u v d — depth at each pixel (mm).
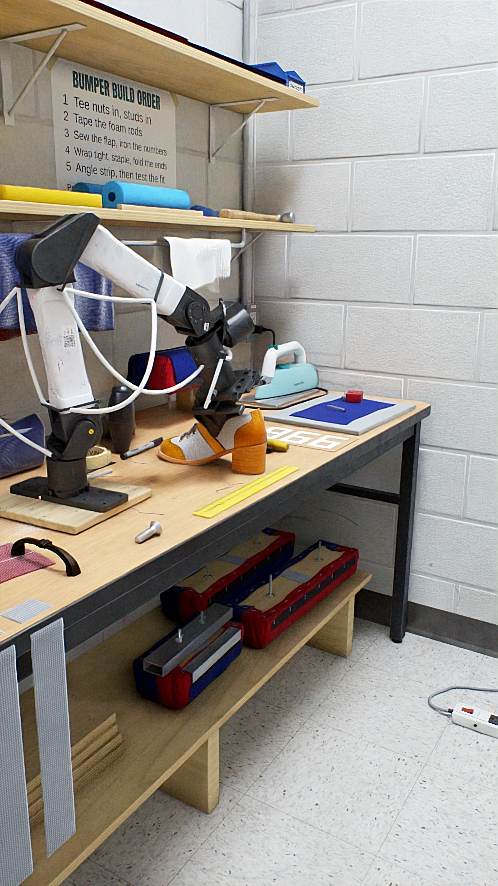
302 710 1823
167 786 1530
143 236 1775
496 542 2006
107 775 1286
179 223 1496
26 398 1530
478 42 1759
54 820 864
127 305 1762
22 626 784
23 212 1149
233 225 1667
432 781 1584
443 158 1861
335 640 2065
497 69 1749
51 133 1485
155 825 1453
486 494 1992
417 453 1998
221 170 2016
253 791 1548
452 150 1845
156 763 1317
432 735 1735
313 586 1842
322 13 1946
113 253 1081
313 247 2108
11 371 1485
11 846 808
